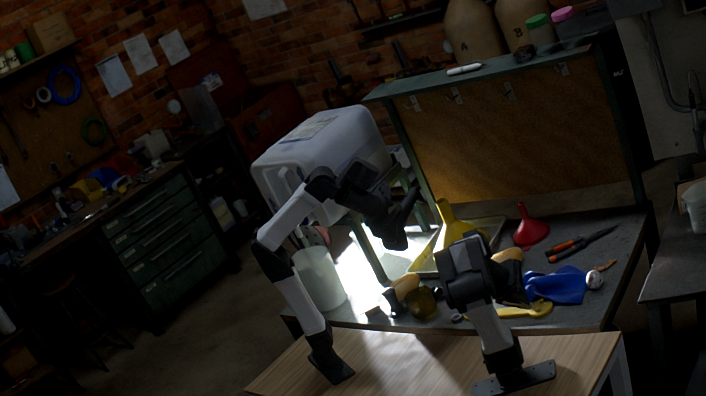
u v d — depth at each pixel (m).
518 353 1.233
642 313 2.218
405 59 4.643
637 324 2.168
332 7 4.882
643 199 1.747
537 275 1.635
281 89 5.278
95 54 4.819
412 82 2.072
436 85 1.936
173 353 3.527
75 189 4.237
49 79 4.443
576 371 1.185
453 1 3.889
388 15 4.616
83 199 4.219
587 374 1.154
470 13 3.807
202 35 5.587
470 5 3.835
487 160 2.051
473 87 1.992
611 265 1.567
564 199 3.505
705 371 1.462
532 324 1.497
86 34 4.805
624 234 1.674
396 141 4.968
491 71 1.825
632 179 1.752
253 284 4.131
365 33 4.733
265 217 5.240
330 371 1.598
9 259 3.176
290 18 5.163
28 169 4.165
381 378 1.495
